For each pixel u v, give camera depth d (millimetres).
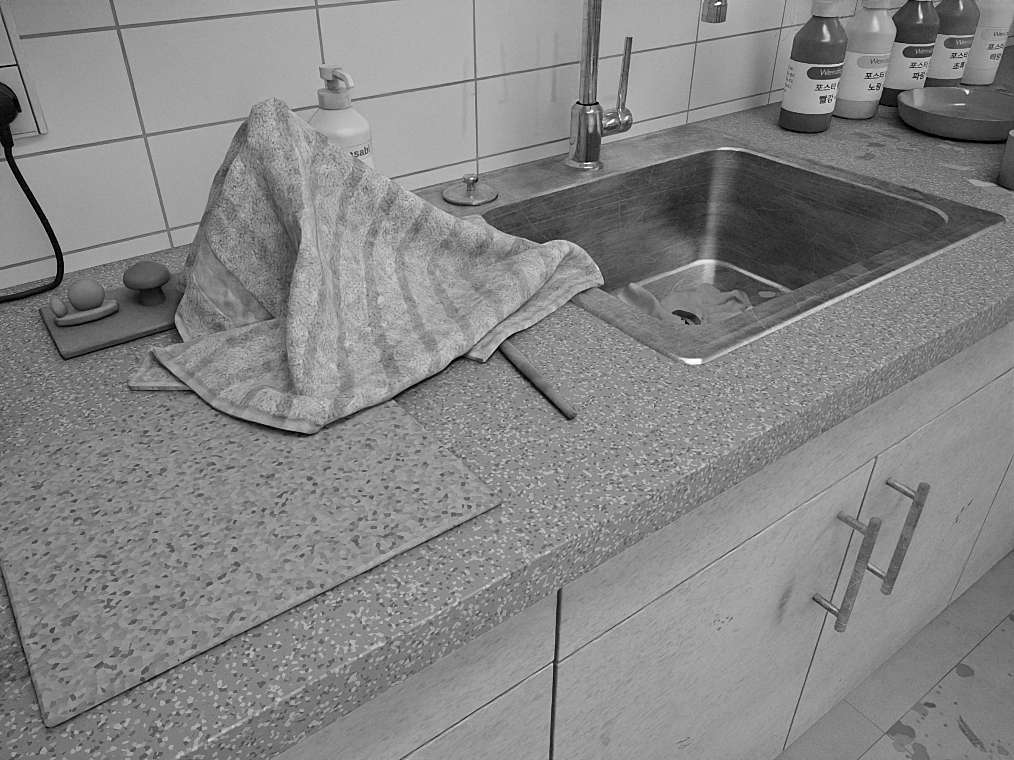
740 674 896
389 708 523
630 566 633
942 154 1121
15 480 528
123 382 638
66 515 500
